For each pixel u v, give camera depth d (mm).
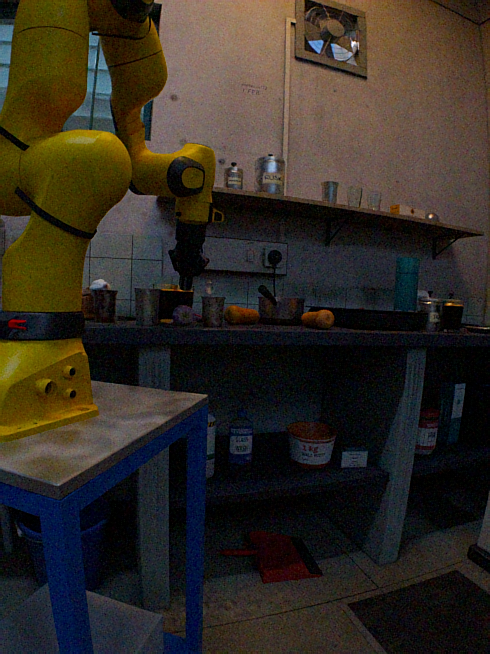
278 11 1473
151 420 527
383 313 1221
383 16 1616
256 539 1464
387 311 1213
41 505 337
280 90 1522
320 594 1171
